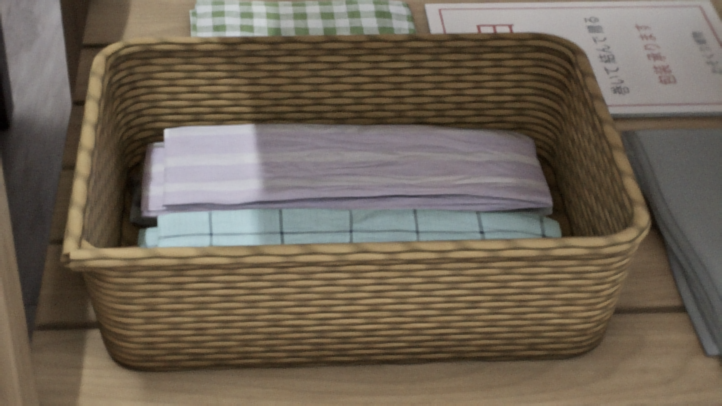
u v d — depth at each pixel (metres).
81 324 1.046
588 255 0.945
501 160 1.148
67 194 1.171
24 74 1.642
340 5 1.425
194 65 1.155
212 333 0.977
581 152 1.116
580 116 1.125
